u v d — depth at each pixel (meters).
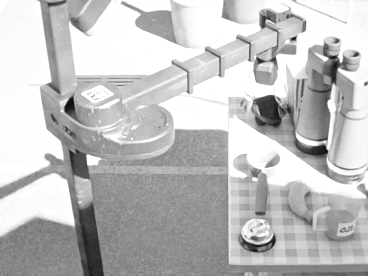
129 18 4.091
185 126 3.182
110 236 2.614
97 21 1.297
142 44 3.825
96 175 2.912
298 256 1.495
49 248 2.567
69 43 1.204
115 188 2.841
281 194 1.663
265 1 3.963
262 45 1.501
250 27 3.957
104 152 1.213
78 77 3.555
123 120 1.209
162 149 1.226
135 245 2.573
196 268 2.471
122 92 1.320
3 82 3.546
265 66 1.668
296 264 1.481
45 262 2.509
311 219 1.570
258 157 1.747
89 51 3.780
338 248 1.509
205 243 2.572
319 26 3.953
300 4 4.194
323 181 1.697
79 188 1.381
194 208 2.731
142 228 2.646
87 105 1.172
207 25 3.673
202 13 3.612
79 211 1.414
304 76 1.888
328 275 1.710
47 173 2.931
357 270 1.485
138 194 2.807
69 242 2.592
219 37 3.867
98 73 3.586
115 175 2.909
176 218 2.687
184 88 1.390
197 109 3.291
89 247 1.480
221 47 1.460
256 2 3.894
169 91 1.365
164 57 3.700
